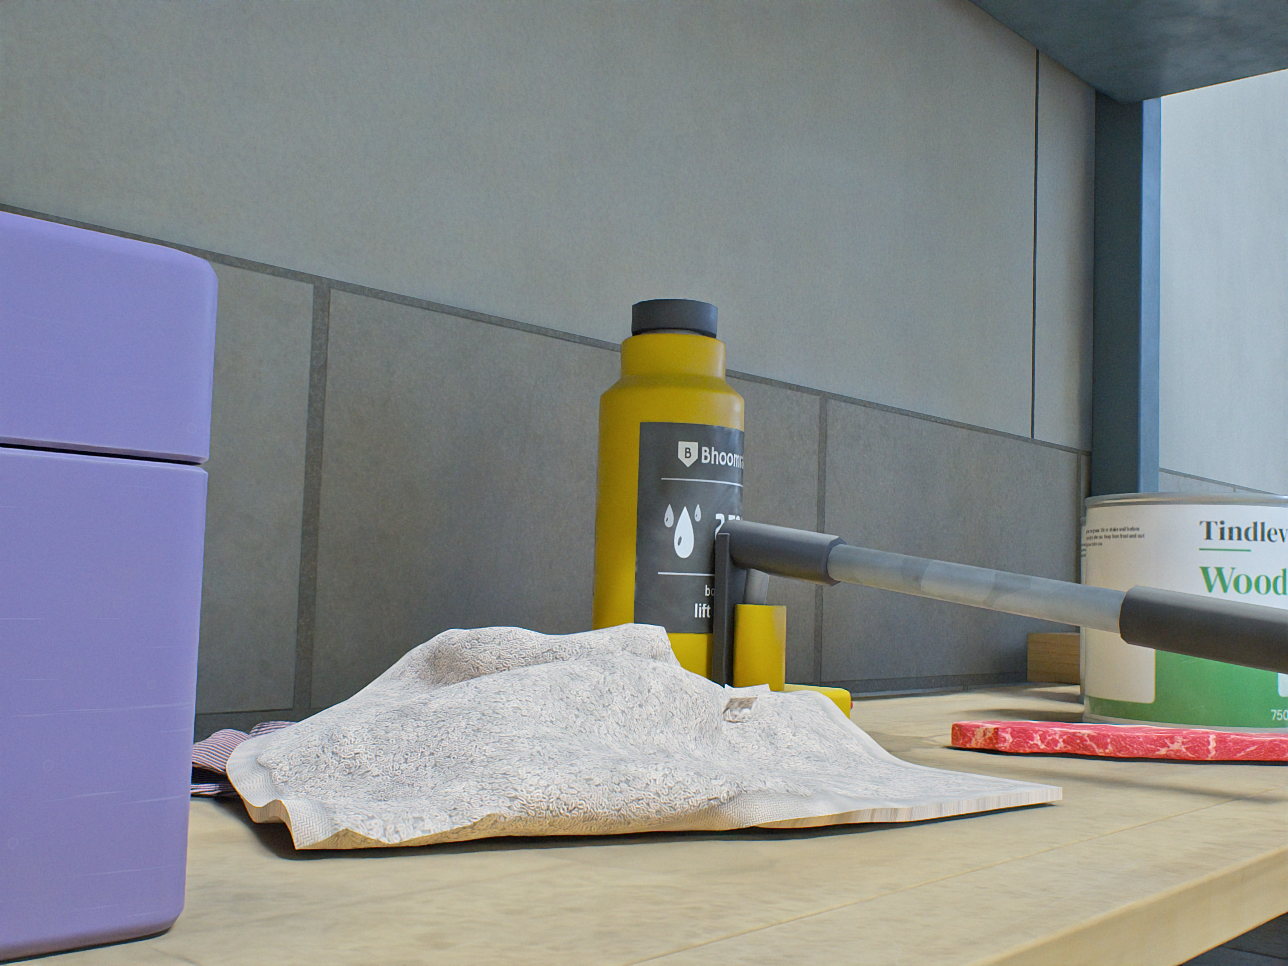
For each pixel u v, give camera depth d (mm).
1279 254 1661
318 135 624
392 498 644
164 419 233
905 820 367
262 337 593
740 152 861
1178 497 647
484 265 698
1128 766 524
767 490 864
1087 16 1034
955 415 1058
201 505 240
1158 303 1222
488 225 701
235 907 256
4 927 212
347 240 635
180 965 217
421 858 307
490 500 690
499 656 429
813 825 347
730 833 351
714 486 586
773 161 887
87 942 223
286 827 339
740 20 864
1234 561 638
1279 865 354
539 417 717
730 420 595
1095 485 1208
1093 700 681
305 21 620
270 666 593
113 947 226
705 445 585
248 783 354
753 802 341
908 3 1018
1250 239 1583
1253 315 1585
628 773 333
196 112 578
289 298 604
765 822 340
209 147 583
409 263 662
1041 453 1154
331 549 618
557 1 742
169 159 569
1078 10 1024
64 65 536
